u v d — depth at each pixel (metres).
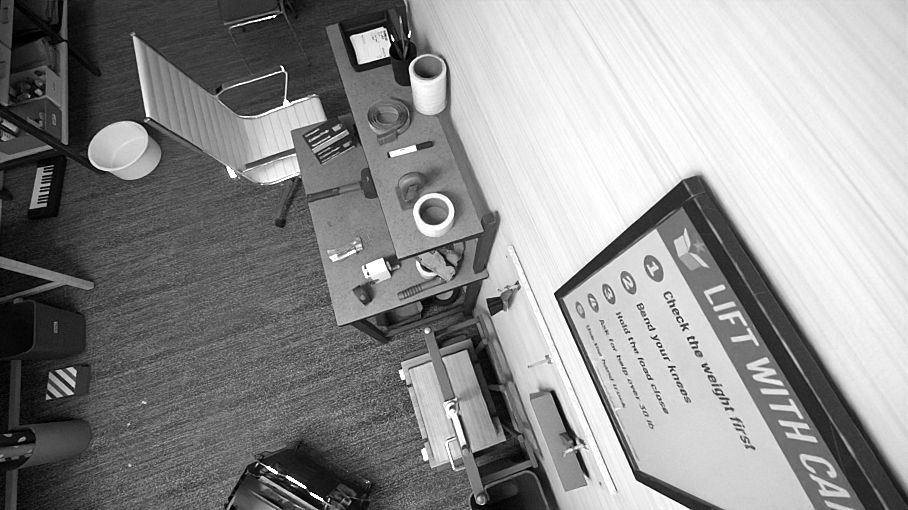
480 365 2.184
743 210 0.301
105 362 2.226
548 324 0.900
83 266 2.425
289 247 2.443
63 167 2.648
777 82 0.247
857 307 0.243
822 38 0.217
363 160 1.600
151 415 2.127
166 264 2.420
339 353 2.220
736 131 0.286
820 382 0.262
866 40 0.199
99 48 3.030
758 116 0.266
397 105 1.125
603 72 0.414
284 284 2.363
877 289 0.229
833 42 0.213
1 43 2.151
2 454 1.703
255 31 3.060
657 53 0.335
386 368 2.187
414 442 2.059
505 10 0.598
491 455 2.031
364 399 2.135
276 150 2.177
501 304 1.120
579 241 0.601
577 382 0.828
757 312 0.284
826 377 0.278
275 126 2.229
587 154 0.498
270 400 2.142
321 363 2.203
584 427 0.836
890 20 0.188
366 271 1.334
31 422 2.126
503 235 1.045
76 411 2.141
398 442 2.060
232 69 2.935
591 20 0.406
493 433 1.596
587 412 0.826
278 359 2.215
